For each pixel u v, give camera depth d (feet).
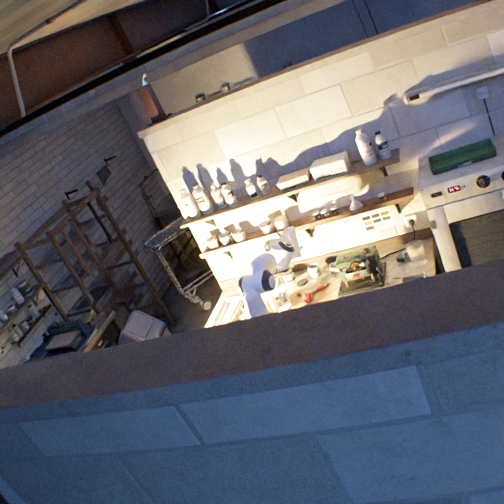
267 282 9.948
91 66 10.716
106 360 3.826
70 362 4.029
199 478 3.738
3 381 4.227
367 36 19.340
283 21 6.293
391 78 10.778
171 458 3.693
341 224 12.674
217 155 12.534
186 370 3.305
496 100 10.463
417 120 11.073
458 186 9.879
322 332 3.068
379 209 12.256
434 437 3.040
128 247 18.928
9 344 15.201
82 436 3.821
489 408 2.848
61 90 9.728
